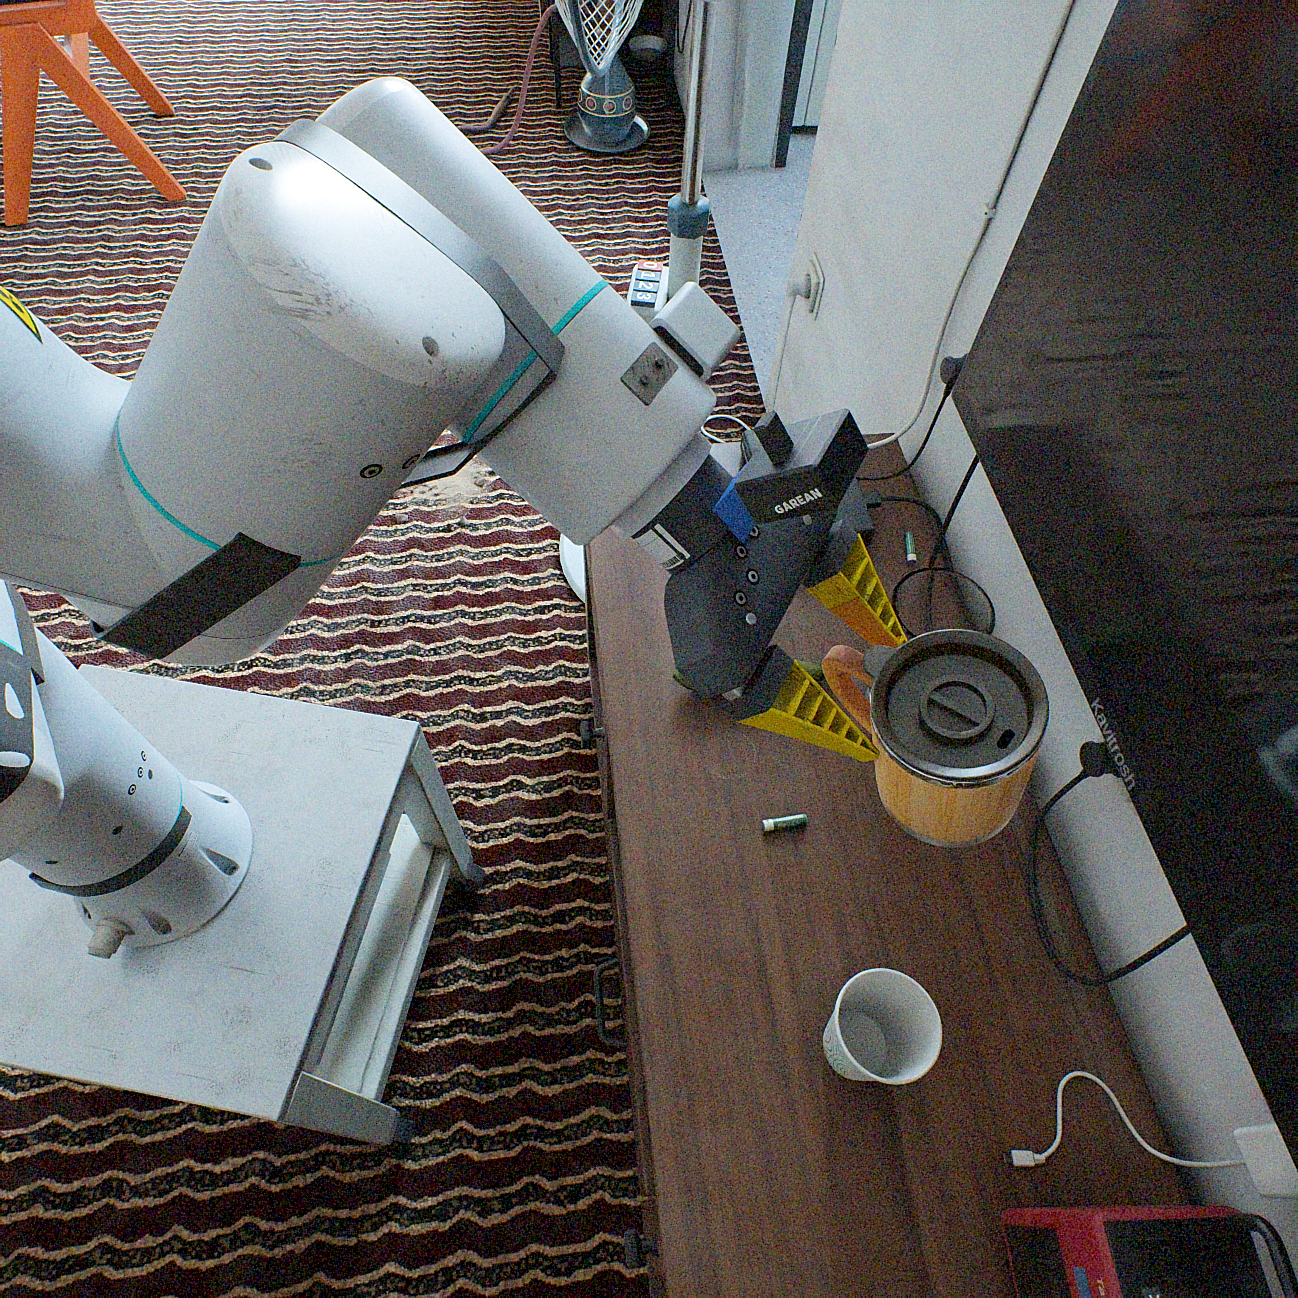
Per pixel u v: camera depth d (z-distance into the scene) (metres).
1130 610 0.571
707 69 0.957
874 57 1.173
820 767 0.874
